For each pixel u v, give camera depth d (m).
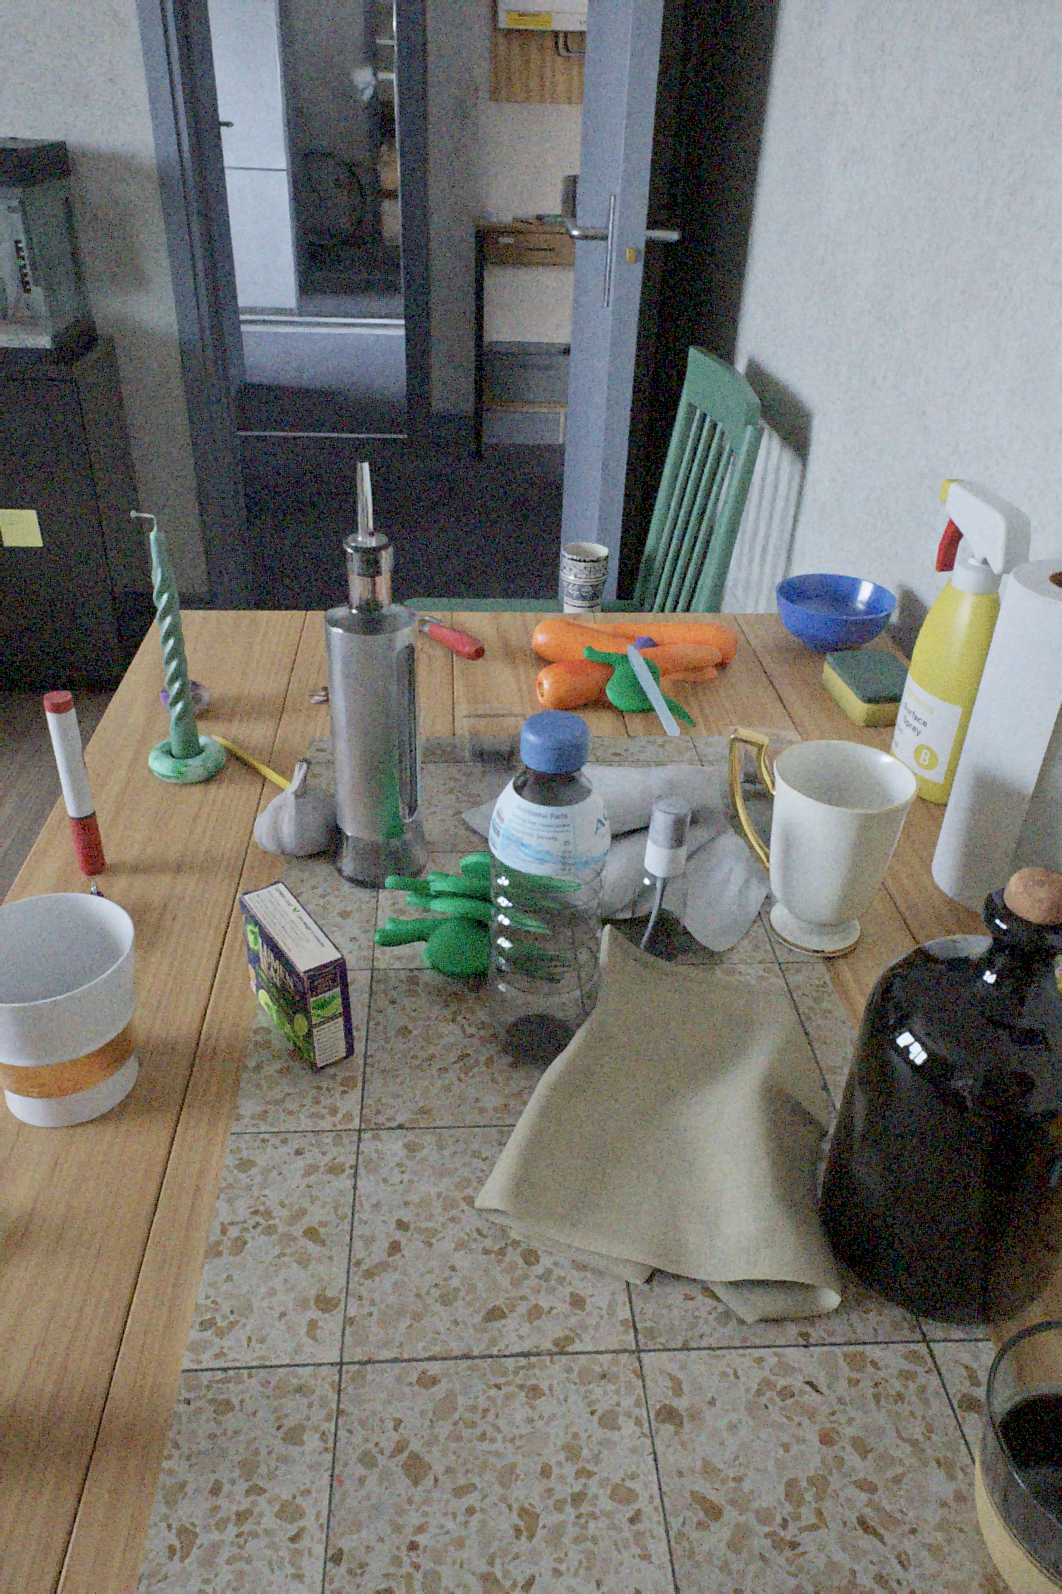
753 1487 0.460
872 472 1.302
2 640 2.517
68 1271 0.536
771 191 1.699
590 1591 0.427
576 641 1.088
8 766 2.350
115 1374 0.495
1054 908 0.442
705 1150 0.582
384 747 0.733
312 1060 0.636
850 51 1.376
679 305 2.351
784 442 1.635
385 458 4.359
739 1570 0.435
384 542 0.685
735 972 0.726
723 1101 0.596
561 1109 0.599
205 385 2.589
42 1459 0.465
